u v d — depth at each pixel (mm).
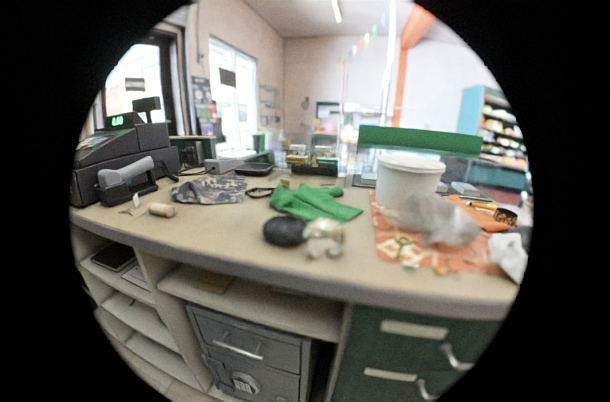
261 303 462
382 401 399
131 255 721
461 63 3906
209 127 2549
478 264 309
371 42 4287
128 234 387
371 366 352
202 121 2453
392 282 283
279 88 4947
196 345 673
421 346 303
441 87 4256
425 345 300
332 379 434
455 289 265
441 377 324
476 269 300
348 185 712
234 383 618
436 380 330
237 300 466
